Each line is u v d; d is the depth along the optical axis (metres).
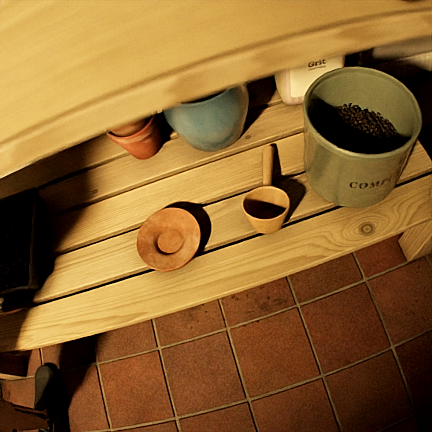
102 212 0.647
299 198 0.592
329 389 0.637
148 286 0.565
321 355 0.671
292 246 0.556
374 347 0.657
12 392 0.721
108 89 0.166
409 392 0.600
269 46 0.172
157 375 0.705
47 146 0.184
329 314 0.707
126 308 0.553
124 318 0.546
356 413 0.602
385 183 0.503
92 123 0.181
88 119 0.178
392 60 0.905
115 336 0.759
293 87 0.636
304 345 0.687
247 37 0.163
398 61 0.906
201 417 0.650
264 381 0.667
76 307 0.567
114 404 0.686
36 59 0.138
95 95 0.167
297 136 0.651
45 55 0.138
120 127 0.573
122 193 0.659
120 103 0.176
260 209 0.587
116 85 0.166
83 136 0.187
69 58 0.144
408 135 0.499
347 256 0.756
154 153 0.680
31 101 0.156
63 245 0.629
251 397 0.658
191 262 0.572
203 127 0.576
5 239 0.619
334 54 0.186
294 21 0.161
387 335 0.665
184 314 0.759
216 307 0.755
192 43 0.158
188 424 0.647
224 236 0.584
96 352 0.750
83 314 0.559
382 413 0.591
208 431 0.634
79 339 0.767
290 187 0.604
